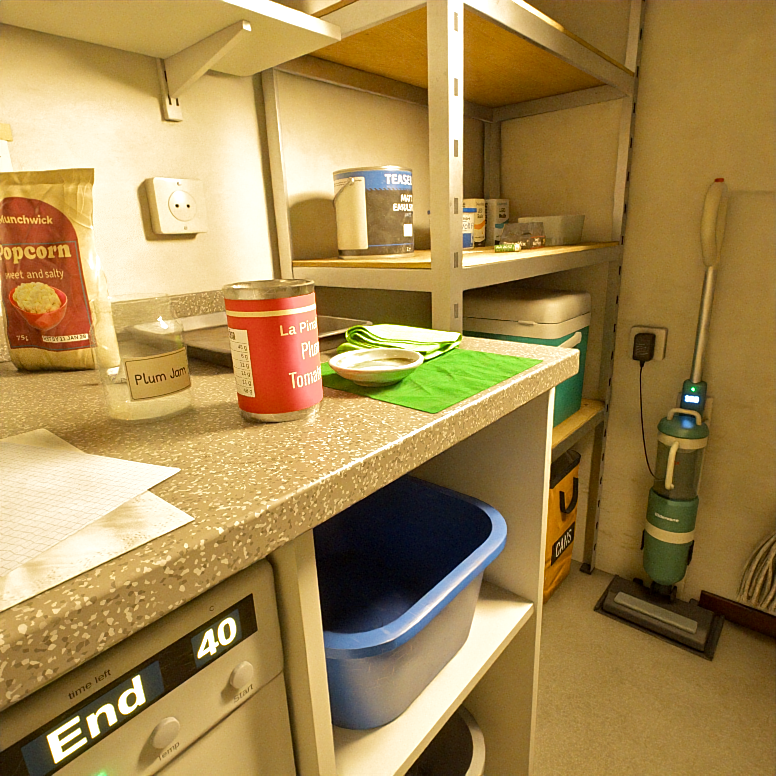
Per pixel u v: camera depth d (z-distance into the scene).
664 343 1.310
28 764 0.258
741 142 1.128
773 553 1.202
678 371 1.326
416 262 0.792
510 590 0.772
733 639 1.326
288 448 0.369
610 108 1.277
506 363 0.571
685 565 1.309
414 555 0.793
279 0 0.923
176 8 0.610
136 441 0.394
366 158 1.147
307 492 0.313
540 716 1.140
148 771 0.313
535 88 1.260
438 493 0.748
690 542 1.287
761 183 1.123
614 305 1.346
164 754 0.320
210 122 0.863
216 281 0.918
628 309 1.368
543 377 0.555
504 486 0.732
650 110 1.224
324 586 0.794
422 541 0.779
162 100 0.796
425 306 1.403
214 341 0.757
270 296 0.391
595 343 1.447
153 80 0.784
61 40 0.689
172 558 0.251
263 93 0.914
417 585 0.788
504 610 0.734
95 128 0.736
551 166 1.405
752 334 1.202
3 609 0.215
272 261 1.002
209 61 0.712
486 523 0.683
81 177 0.579
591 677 1.232
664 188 1.245
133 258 0.804
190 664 0.323
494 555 0.610
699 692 1.181
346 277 0.896
